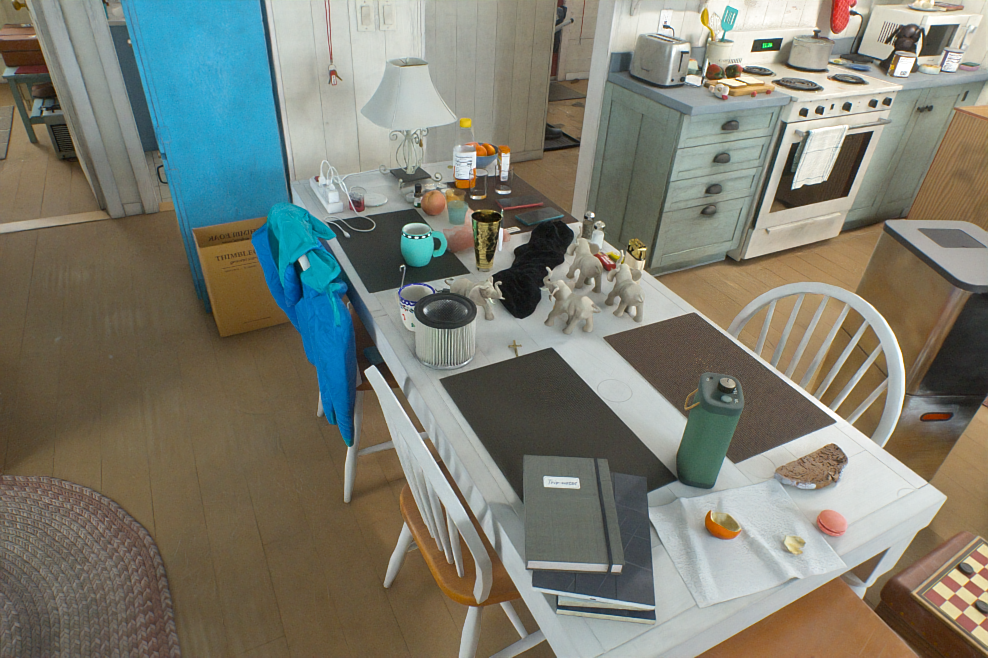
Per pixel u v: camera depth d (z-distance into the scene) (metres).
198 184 2.545
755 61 3.447
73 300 2.887
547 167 4.545
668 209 3.017
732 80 2.967
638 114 2.996
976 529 2.079
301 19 2.392
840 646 1.118
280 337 2.738
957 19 3.488
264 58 2.410
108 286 2.995
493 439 1.255
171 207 3.702
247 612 1.722
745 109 2.895
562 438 1.267
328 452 2.211
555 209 2.161
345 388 1.632
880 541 1.143
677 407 1.361
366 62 2.584
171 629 1.664
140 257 3.229
